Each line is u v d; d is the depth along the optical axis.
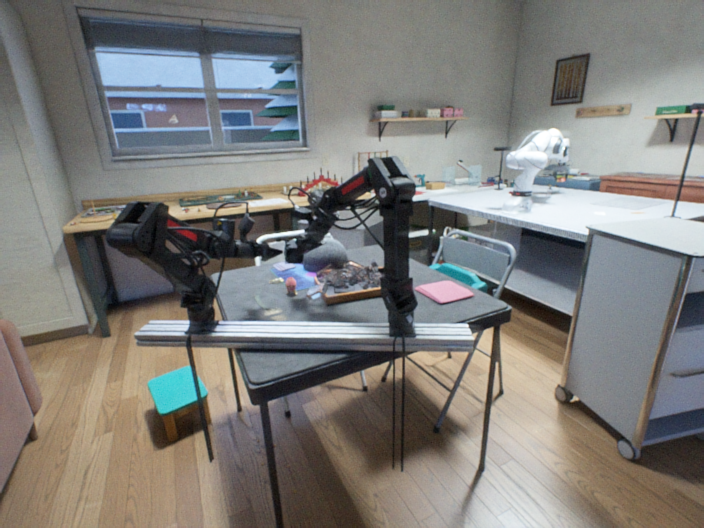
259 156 3.253
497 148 3.264
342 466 1.474
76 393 1.968
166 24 2.766
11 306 2.324
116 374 2.117
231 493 1.379
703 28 2.770
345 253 1.566
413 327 0.986
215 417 1.760
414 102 3.788
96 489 1.416
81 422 1.761
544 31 3.859
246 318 1.170
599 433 1.590
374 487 1.382
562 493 1.335
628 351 1.402
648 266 1.293
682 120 2.971
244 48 2.996
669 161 3.093
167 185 3.006
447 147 4.129
